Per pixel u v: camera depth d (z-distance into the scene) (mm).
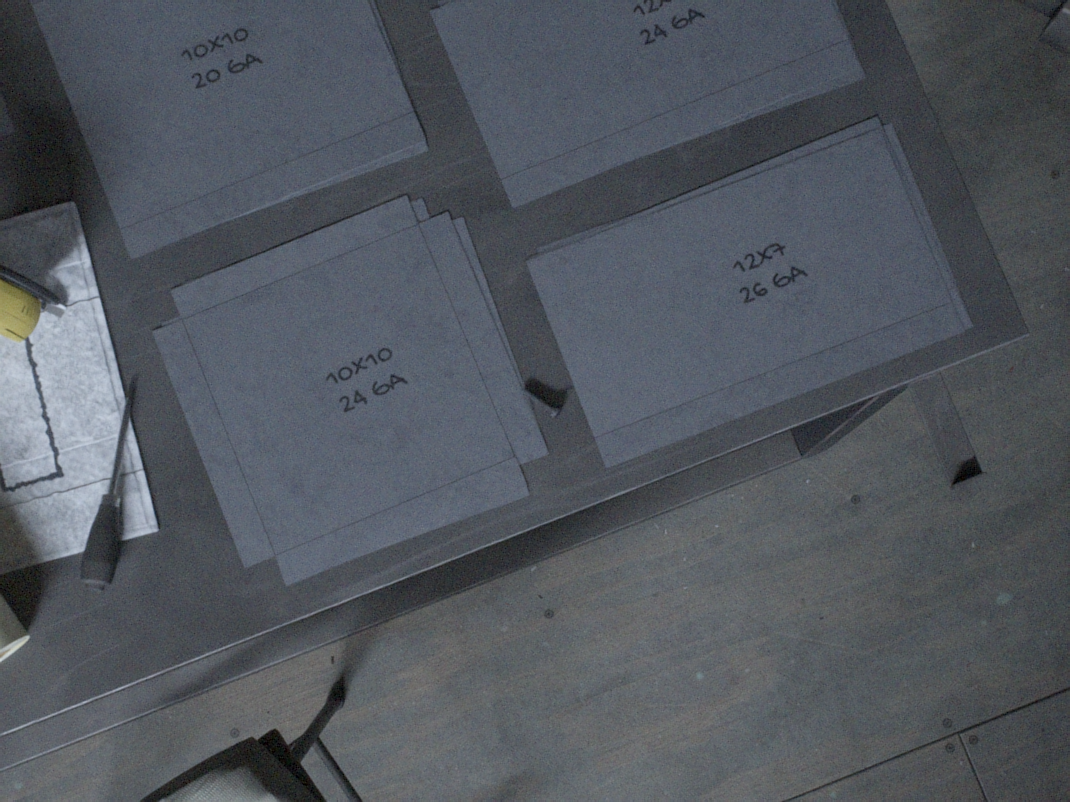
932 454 2483
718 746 2433
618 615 2456
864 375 1569
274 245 1586
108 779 2430
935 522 2471
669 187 1591
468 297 1578
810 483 2479
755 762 2430
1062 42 1691
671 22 1610
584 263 1581
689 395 1565
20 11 1615
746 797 2424
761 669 2446
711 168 1593
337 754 2433
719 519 2473
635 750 2433
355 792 2215
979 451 2484
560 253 1582
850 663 2447
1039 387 2495
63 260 1582
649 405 1564
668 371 1568
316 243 1585
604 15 1611
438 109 1602
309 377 1569
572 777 2428
